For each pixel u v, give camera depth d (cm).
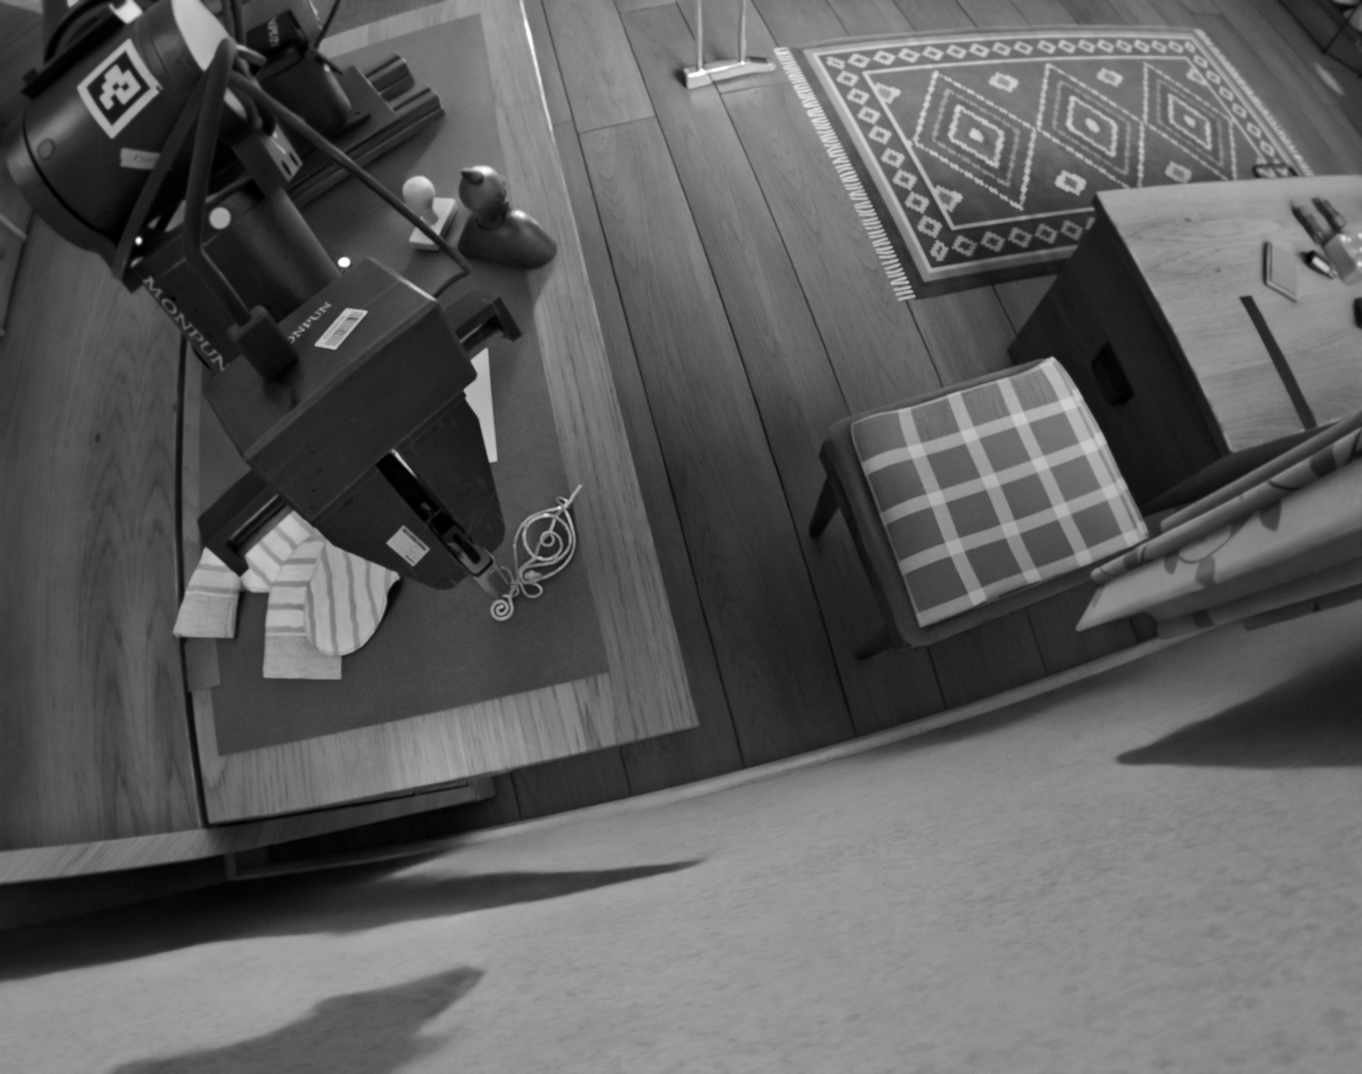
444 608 50.3
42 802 46.9
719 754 118.8
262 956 38.9
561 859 66.2
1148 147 150.8
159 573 51.9
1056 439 82.6
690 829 67.6
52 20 15.2
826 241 145.6
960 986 16.7
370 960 35.0
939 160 150.2
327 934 44.7
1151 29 165.0
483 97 64.7
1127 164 149.2
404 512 28.6
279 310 20.8
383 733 48.0
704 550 128.6
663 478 132.7
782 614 124.8
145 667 49.8
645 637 49.3
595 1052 18.3
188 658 49.7
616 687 48.5
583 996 23.8
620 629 49.6
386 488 27.6
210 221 18.1
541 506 52.2
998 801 39.1
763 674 122.1
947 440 83.2
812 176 150.9
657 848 59.8
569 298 57.1
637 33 168.2
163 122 15.8
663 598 50.1
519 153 62.1
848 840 41.8
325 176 60.9
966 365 136.2
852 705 119.9
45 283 62.5
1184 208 91.2
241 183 20.0
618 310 143.1
